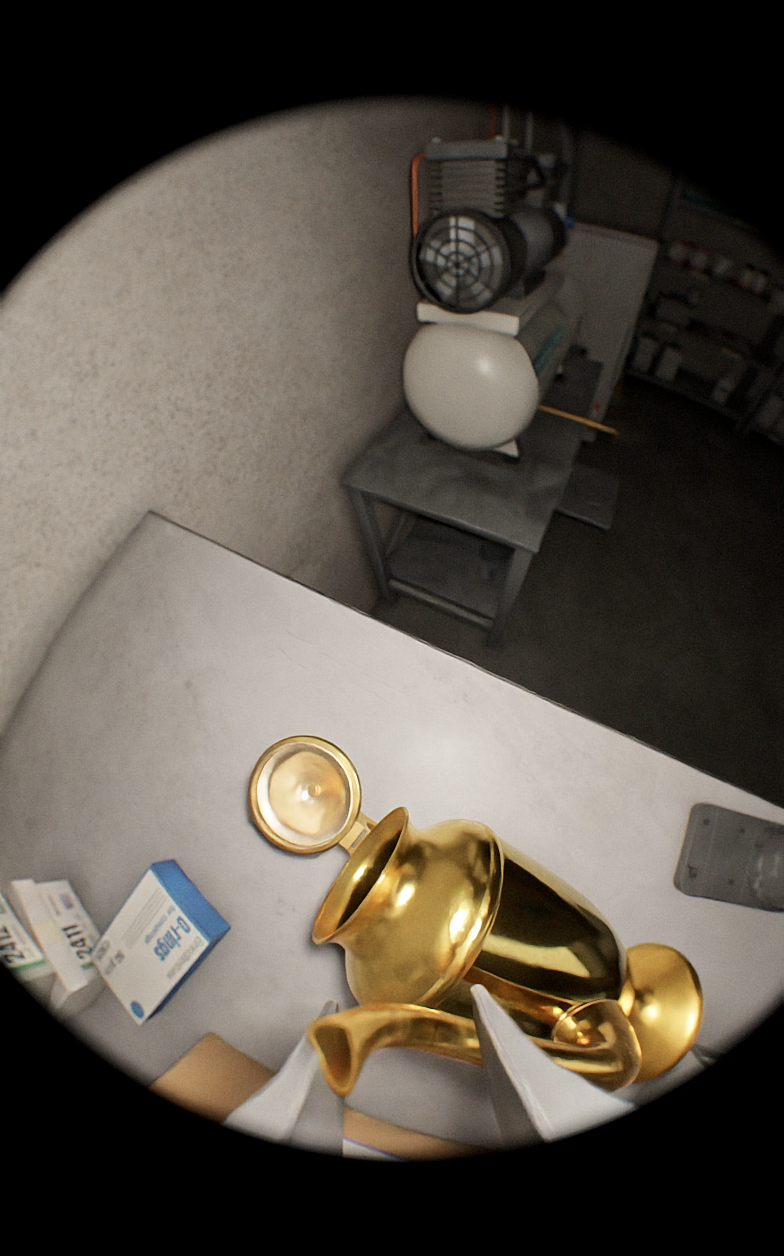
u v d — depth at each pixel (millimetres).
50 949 135
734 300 1228
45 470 250
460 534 1220
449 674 268
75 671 300
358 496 798
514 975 88
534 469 729
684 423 1701
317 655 284
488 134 468
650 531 1368
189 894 197
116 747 262
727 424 1705
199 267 275
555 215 425
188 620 311
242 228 282
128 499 362
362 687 269
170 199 190
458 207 302
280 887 210
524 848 211
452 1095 132
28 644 293
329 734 256
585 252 836
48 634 316
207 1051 136
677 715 1043
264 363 448
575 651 1180
